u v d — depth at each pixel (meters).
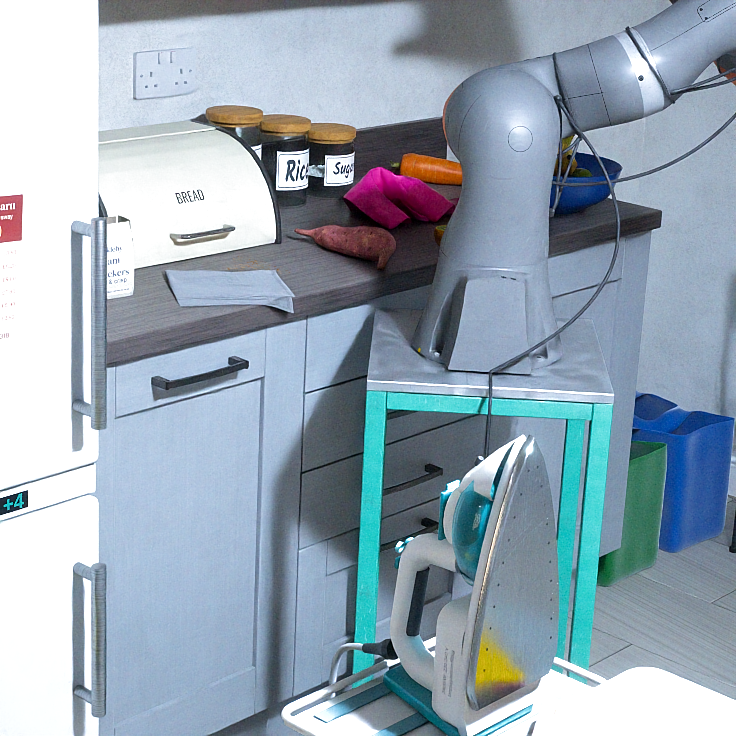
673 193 4.574
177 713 2.977
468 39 3.999
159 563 2.873
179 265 3.060
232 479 2.950
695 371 4.635
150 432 2.787
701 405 4.643
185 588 2.932
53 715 2.649
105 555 2.767
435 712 1.657
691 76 2.711
